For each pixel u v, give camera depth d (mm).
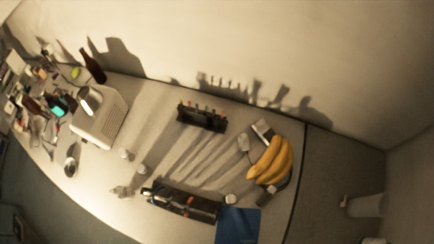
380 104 381
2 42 349
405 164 404
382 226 406
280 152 501
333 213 497
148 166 574
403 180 387
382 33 201
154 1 358
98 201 506
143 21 432
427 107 222
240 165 584
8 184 1099
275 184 556
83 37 539
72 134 605
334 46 317
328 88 451
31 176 1262
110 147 578
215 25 399
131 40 522
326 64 378
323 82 440
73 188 513
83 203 494
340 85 416
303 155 610
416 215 204
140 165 495
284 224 496
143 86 706
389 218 384
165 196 527
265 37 386
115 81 719
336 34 286
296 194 553
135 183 547
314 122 643
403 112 332
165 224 495
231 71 549
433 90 160
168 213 511
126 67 693
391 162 521
